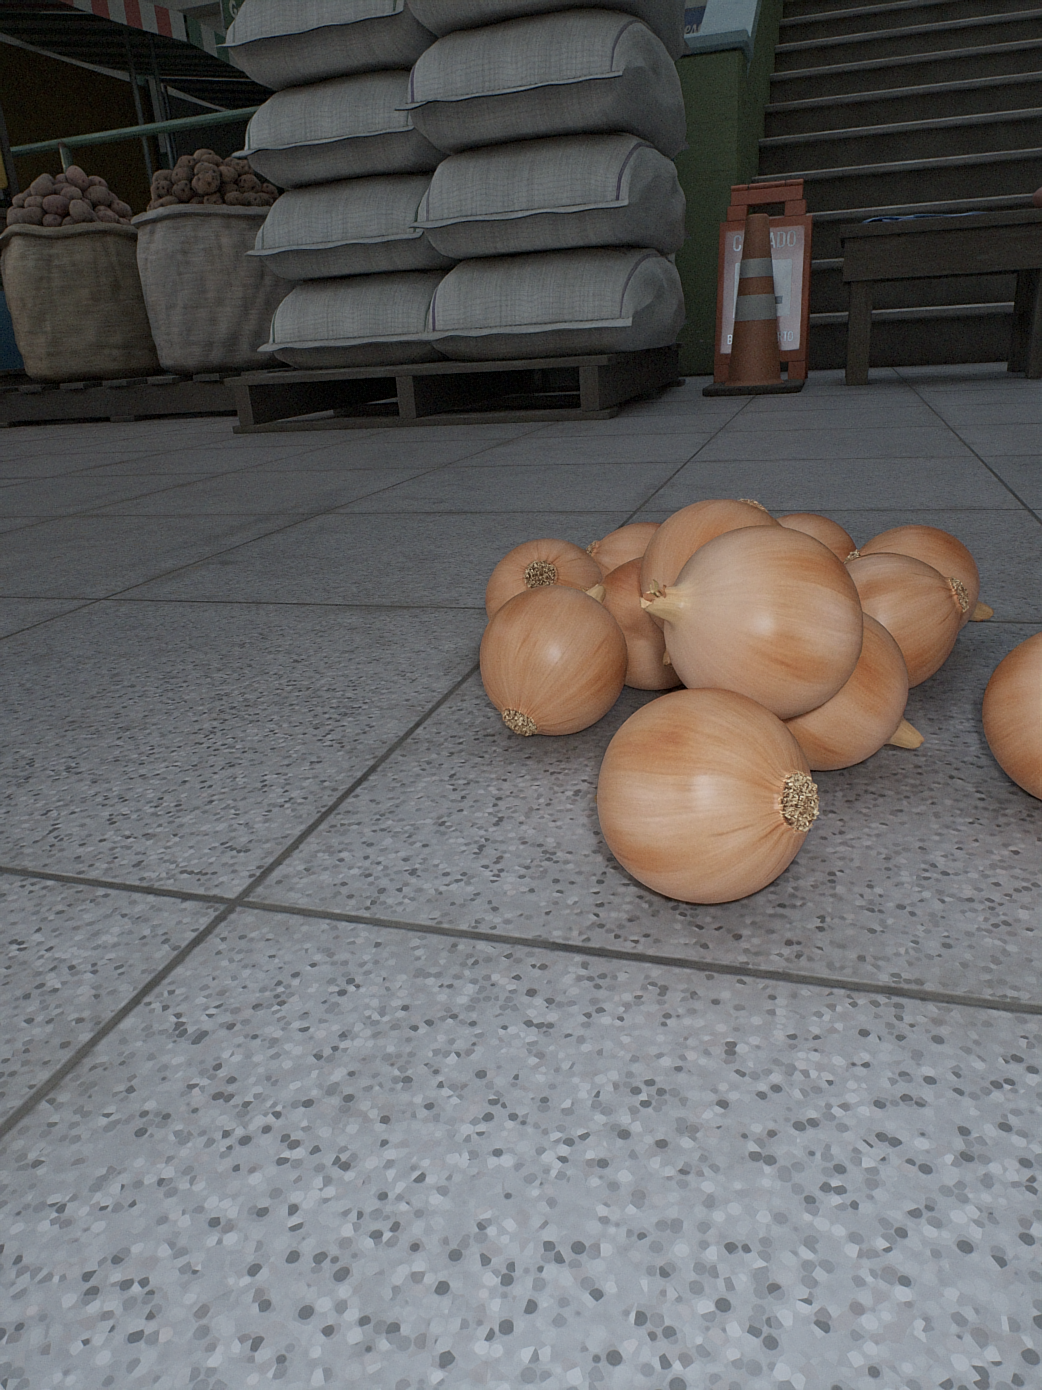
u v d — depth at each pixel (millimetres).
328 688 579
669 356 3022
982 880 342
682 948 316
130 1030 294
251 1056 280
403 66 2400
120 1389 191
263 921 347
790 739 317
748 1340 192
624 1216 222
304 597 794
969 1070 257
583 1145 242
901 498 1043
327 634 687
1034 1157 229
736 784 300
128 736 525
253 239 3047
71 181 3264
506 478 1375
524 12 2054
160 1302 208
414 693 561
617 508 1092
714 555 350
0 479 1806
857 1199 222
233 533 1097
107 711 565
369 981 310
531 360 2165
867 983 294
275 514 1205
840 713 391
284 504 1278
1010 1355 186
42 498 1502
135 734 528
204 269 3011
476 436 1984
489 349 2251
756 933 321
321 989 308
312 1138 250
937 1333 191
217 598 810
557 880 360
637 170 2101
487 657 468
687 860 304
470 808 420
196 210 2956
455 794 434
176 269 3011
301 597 794
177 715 551
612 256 2178
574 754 466
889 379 2861
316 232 2487
